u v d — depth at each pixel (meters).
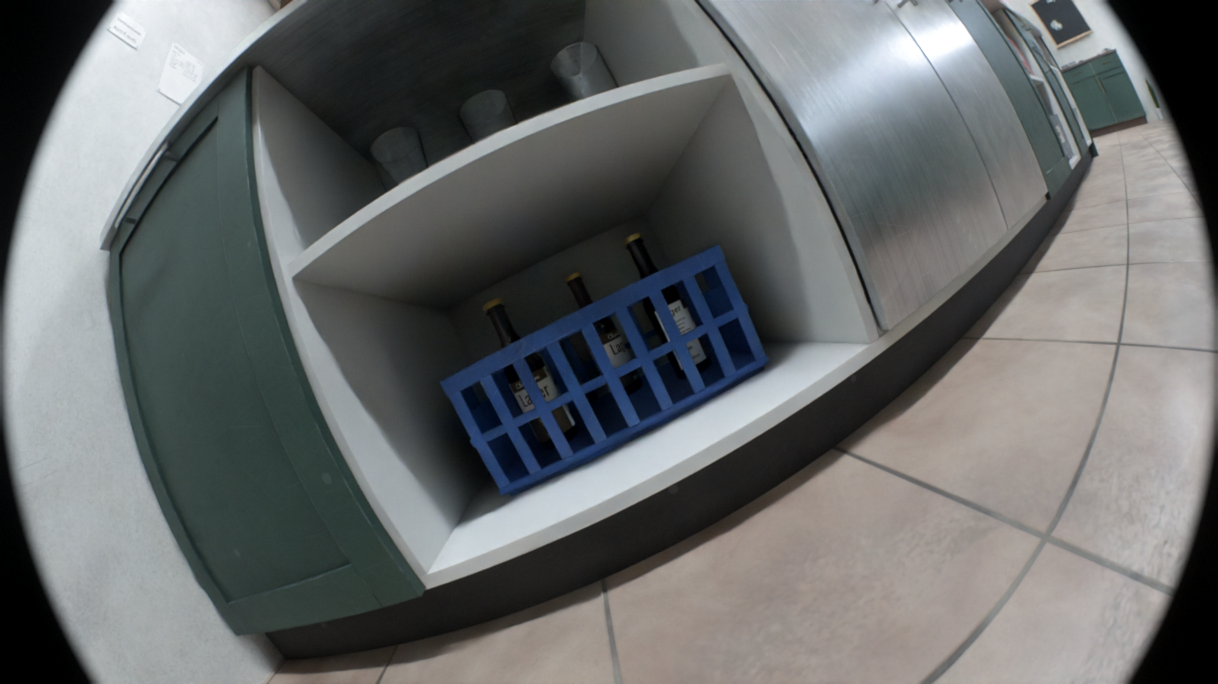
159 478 0.253
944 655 0.116
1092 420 0.136
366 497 0.315
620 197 0.670
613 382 0.456
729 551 0.346
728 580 0.306
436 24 0.414
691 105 0.396
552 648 0.306
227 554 0.282
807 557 0.280
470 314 0.866
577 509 0.345
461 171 0.327
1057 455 0.156
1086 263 0.278
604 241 0.888
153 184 0.223
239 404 0.281
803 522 0.327
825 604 0.221
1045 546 0.112
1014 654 0.074
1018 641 0.079
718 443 0.347
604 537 0.393
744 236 0.522
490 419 0.548
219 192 0.253
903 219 0.338
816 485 0.370
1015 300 0.401
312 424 0.286
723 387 0.466
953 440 0.283
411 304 0.650
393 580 0.302
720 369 0.512
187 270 0.259
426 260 0.500
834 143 0.324
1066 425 0.165
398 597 0.304
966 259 0.354
